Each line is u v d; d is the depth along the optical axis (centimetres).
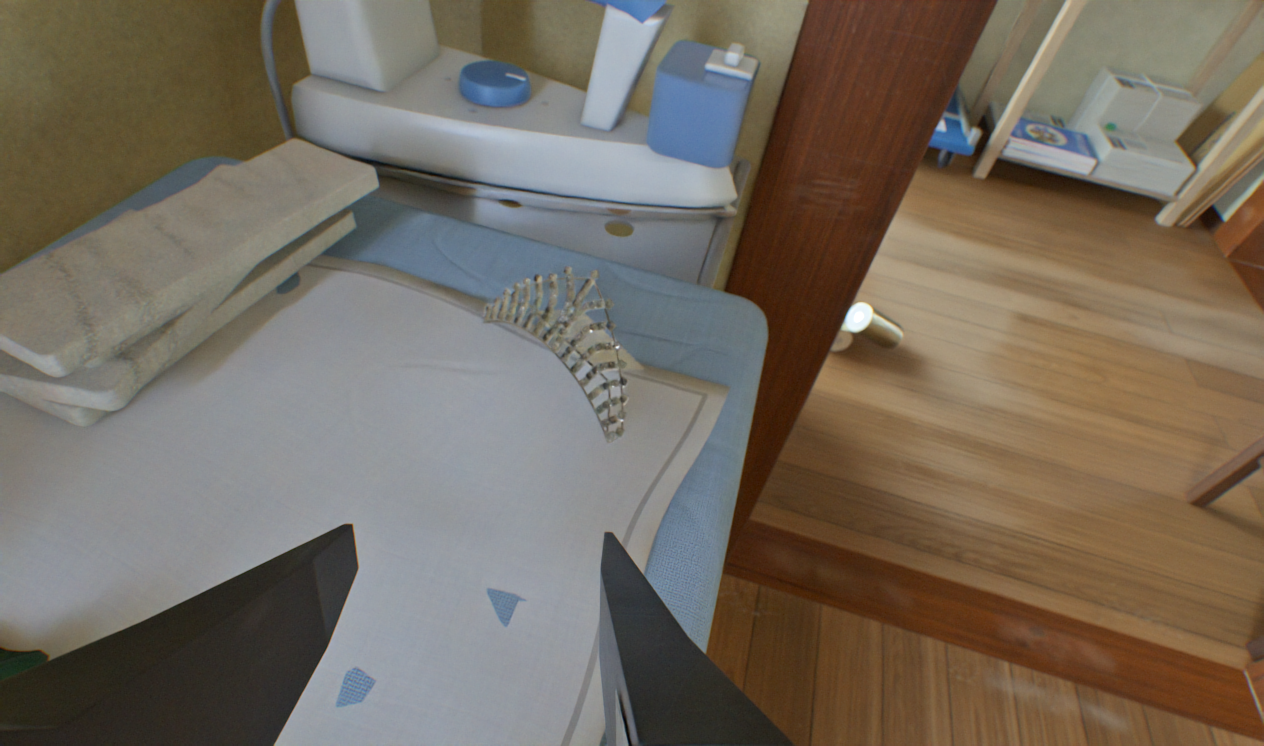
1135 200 230.1
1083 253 198.6
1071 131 225.4
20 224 34.3
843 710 95.4
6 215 33.5
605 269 33.6
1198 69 222.0
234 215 26.1
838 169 55.8
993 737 95.6
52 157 34.9
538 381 27.5
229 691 8.9
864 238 59.5
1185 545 125.3
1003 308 172.3
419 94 38.8
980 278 180.8
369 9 35.8
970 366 153.8
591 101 37.3
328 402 25.2
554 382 27.6
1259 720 102.8
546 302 31.3
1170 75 226.3
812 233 60.6
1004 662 103.9
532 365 28.1
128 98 38.1
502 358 28.1
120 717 7.3
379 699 18.5
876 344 152.1
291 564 10.3
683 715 7.1
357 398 25.6
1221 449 145.7
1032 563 117.7
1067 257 195.6
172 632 8.3
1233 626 114.2
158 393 24.6
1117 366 161.6
